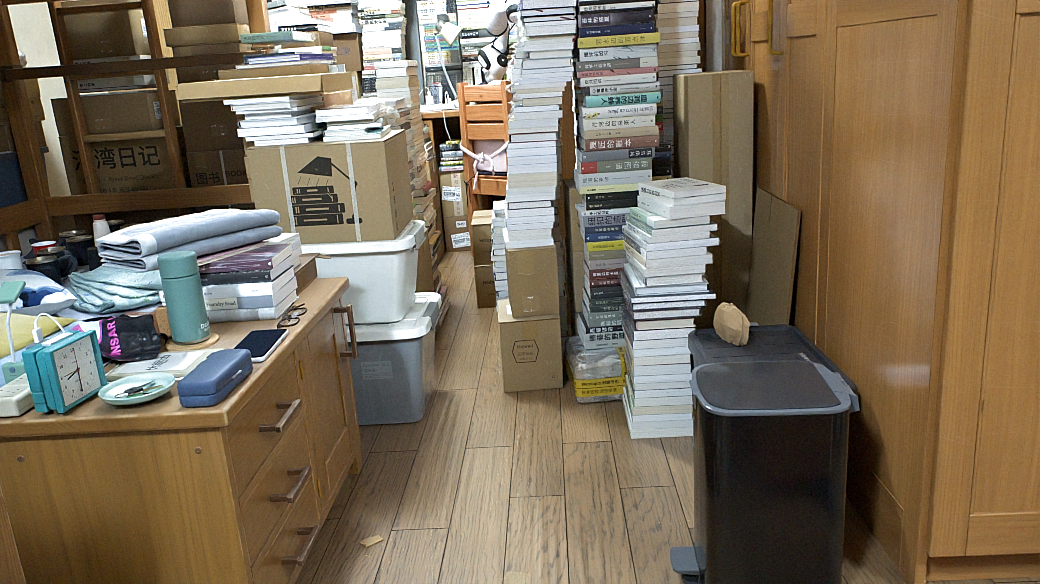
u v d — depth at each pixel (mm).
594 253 2367
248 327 1612
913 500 1446
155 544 1292
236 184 3557
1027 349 1322
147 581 1312
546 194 2399
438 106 4391
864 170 1589
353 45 4474
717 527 1402
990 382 1340
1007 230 1270
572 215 2508
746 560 1405
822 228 1851
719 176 2407
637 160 2327
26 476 1267
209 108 3589
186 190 3557
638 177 2336
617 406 2346
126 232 1628
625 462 2017
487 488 1940
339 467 1871
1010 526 1402
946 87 1242
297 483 1462
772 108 2221
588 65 2318
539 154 2368
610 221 2353
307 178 2165
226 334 1577
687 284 2057
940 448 1366
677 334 2067
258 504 1370
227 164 3652
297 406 1471
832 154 1762
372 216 2187
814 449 1337
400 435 2259
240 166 3652
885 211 1500
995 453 1374
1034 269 1286
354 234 2204
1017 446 1369
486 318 3262
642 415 2122
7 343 1837
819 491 1358
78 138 3558
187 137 3626
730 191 2418
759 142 2409
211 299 1651
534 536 1728
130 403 1223
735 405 1350
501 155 4095
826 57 1760
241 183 3673
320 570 1663
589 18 2285
